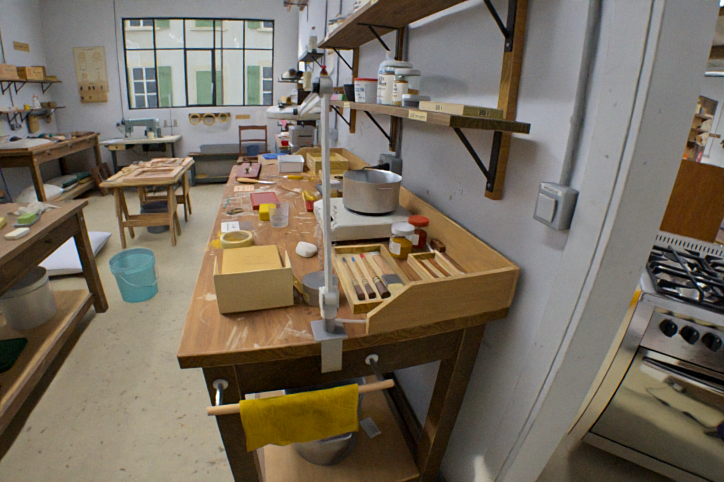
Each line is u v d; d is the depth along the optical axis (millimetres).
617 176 458
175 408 1306
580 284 533
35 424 1098
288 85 4764
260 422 545
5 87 2923
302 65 4105
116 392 1329
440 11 936
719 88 5341
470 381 897
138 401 1306
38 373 1208
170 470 1043
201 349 531
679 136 454
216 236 975
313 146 2299
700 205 1711
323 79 514
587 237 517
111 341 1632
